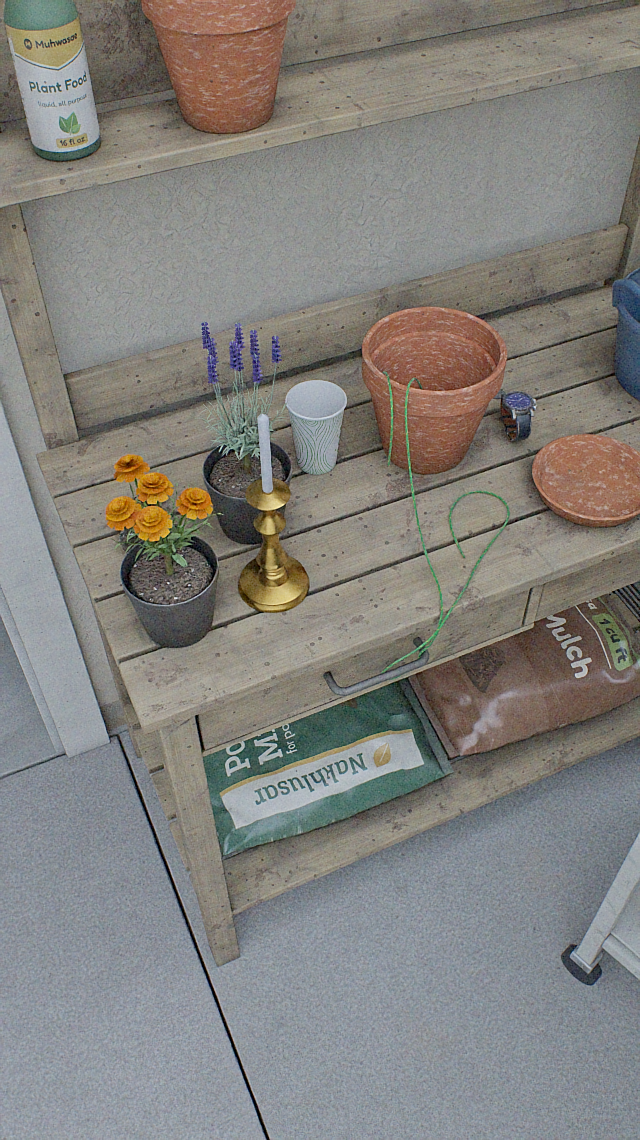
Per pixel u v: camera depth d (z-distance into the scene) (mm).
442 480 1333
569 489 1309
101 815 1948
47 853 1897
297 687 1230
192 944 1781
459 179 1458
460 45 1200
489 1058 1652
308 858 1676
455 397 1198
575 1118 1592
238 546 1256
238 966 1754
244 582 1199
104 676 1924
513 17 1240
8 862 1885
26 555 1585
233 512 1200
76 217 1249
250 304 1455
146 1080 1633
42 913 1819
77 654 1809
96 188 1234
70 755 2022
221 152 1050
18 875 1868
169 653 1147
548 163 1507
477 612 1289
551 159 1504
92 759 2031
